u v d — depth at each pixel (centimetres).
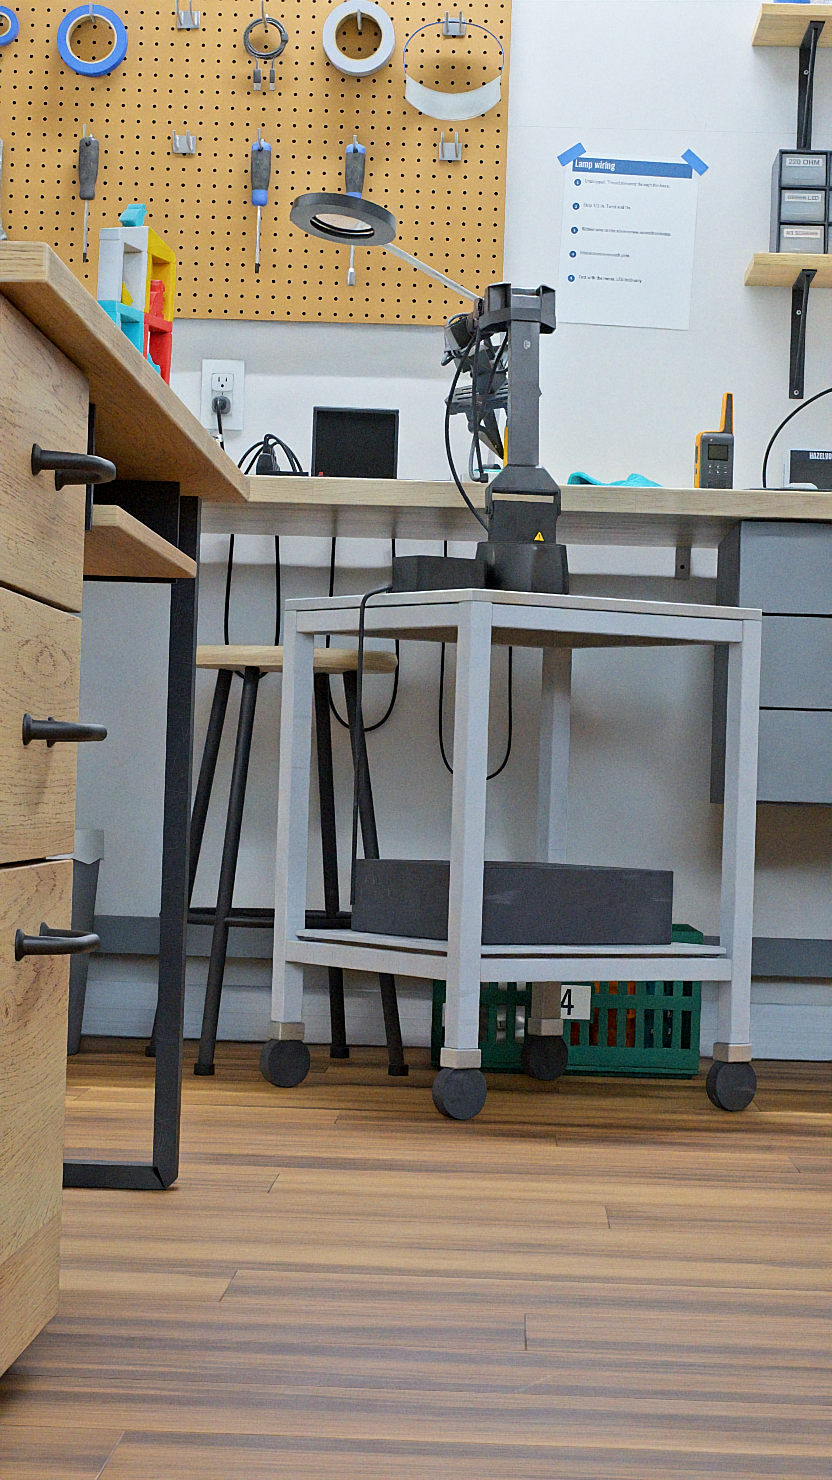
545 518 454.5
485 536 524.8
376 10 532.2
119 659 539.4
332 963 448.5
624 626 435.9
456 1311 268.5
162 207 538.1
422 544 538.3
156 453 298.0
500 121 536.8
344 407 523.2
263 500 473.5
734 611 445.6
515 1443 215.1
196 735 538.9
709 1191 355.4
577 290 538.1
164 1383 232.3
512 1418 223.6
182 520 341.8
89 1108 422.7
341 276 537.1
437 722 537.8
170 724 341.5
